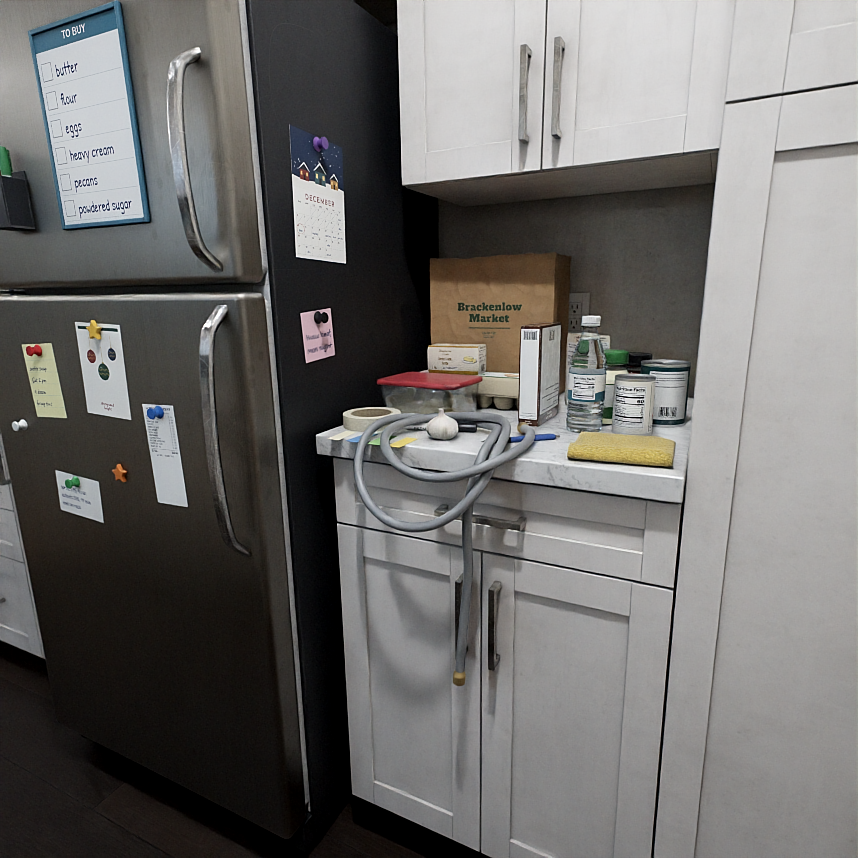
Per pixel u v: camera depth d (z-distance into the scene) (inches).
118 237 38.18
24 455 49.25
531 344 40.63
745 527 30.18
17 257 43.55
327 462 44.20
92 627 50.42
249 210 34.69
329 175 41.23
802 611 29.86
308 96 38.54
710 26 35.34
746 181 26.70
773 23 25.08
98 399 42.96
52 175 39.73
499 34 41.05
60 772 56.87
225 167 33.07
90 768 57.23
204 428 35.35
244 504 38.40
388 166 48.20
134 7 33.34
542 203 54.73
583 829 38.96
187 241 35.50
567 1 38.49
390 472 39.44
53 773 56.78
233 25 32.47
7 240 43.63
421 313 55.96
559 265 50.00
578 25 38.50
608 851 38.44
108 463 44.19
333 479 45.13
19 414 48.20
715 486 30.18
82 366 42.95
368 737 46.09
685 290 50.87
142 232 37.08
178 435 39.86
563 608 36.00
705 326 28.74
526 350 40.90
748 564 30.52
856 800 30.75
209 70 31.96
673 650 33.15
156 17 32.79
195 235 32.76
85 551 48.30
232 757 45.25
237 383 36.25
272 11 35.01
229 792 46.45
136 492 43.42
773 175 26.39
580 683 36.62
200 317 36.44
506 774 40.60
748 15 25.40
